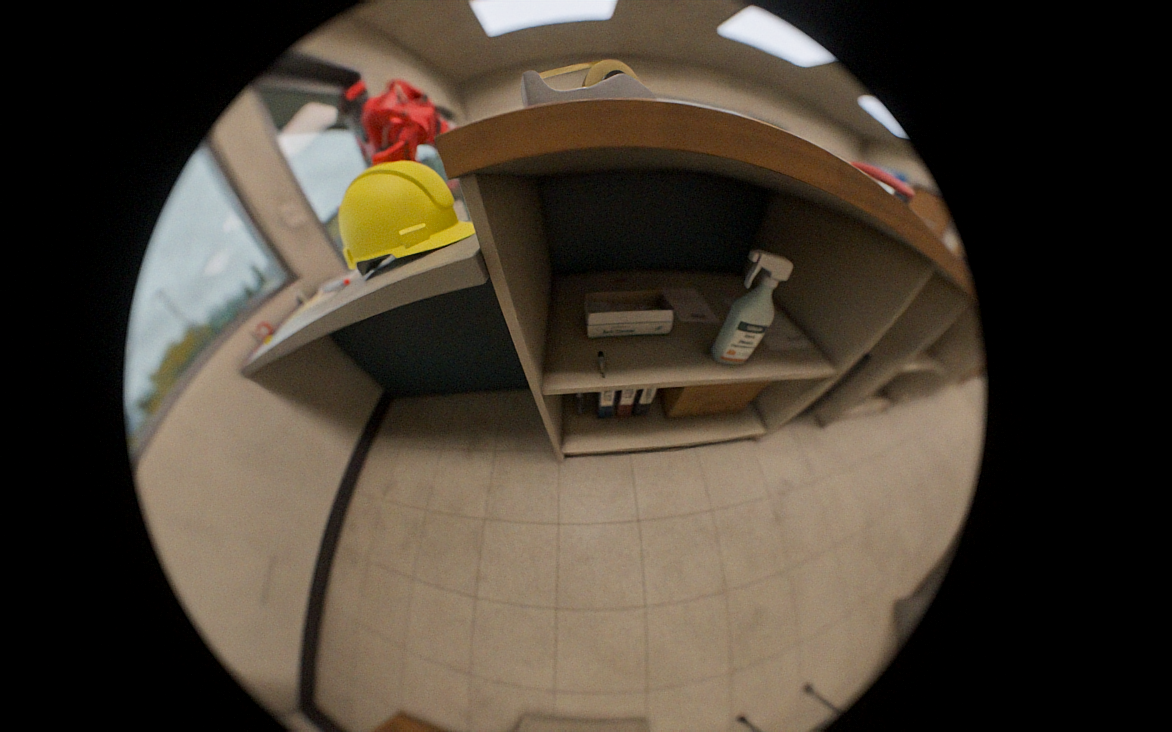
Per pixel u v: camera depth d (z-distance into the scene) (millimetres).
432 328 779
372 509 773
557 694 324
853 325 279
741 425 705
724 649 321
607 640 429
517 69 1176
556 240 697
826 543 395
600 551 617
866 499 399
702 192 494
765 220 490
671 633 405
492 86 1343
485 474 848
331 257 708
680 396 655
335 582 533
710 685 254
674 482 719
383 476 882
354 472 866
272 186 294
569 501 742
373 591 536
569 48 878
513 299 276
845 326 305
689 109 77
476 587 572
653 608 470
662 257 719
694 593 468
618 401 735
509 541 672
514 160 131
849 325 292
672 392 712
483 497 787
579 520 694
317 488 639
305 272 586
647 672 337
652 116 89
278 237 412
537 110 92
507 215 248
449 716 249
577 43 794
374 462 938
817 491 525
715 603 428
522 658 411
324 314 237
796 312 475
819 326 394
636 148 118
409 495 812
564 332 565
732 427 708
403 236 235
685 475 726
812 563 379
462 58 795
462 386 1104
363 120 283
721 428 716
